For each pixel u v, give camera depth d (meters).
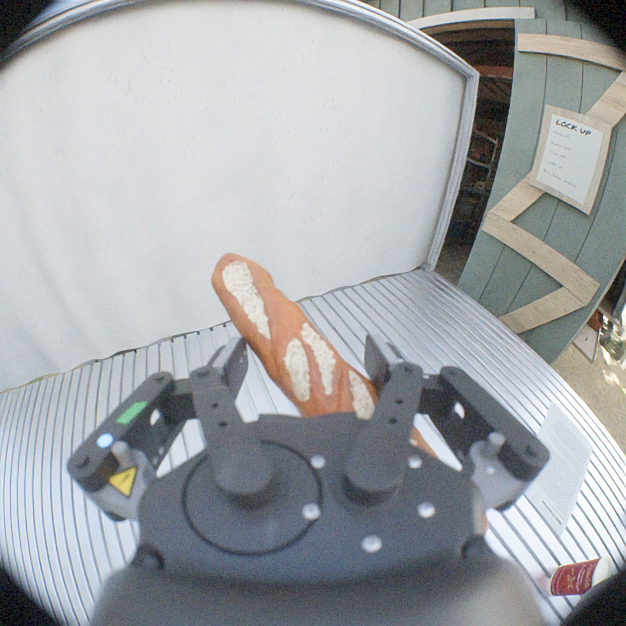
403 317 0.636
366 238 0.649
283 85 0.313
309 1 0.186
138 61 0.172
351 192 0.543
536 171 0.511
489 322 0.635
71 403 0.346
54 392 0.350
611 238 0.328
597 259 0.397
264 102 0.324
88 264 0.334
